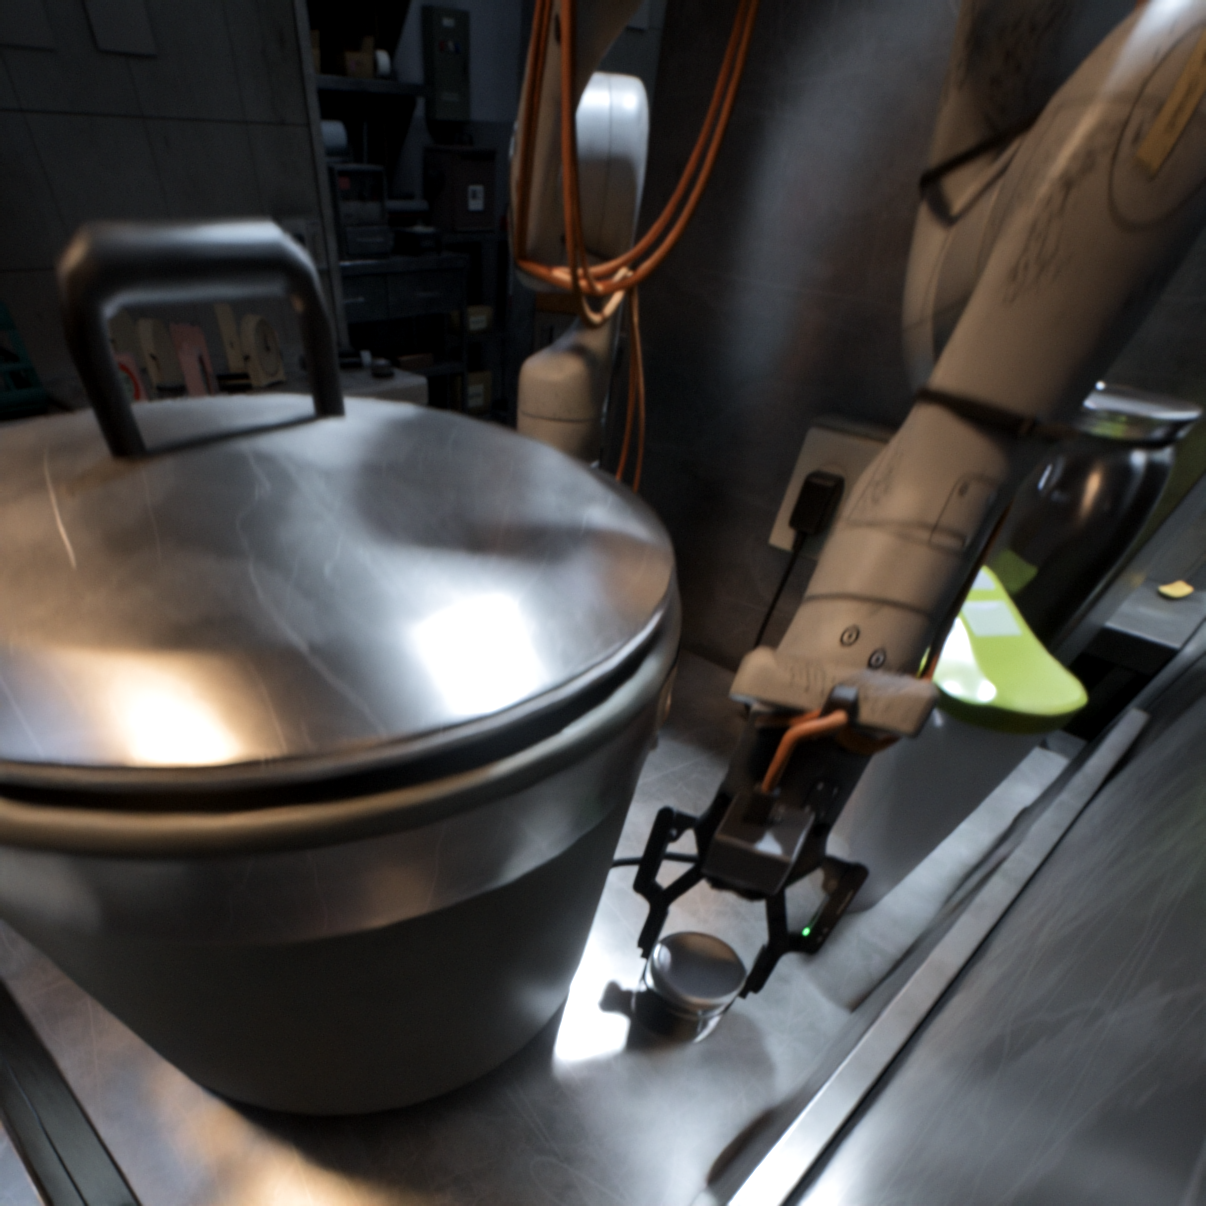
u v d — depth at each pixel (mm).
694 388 577
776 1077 390
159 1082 377
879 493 236
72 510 173
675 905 477
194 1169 346
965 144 206
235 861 153
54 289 1377
